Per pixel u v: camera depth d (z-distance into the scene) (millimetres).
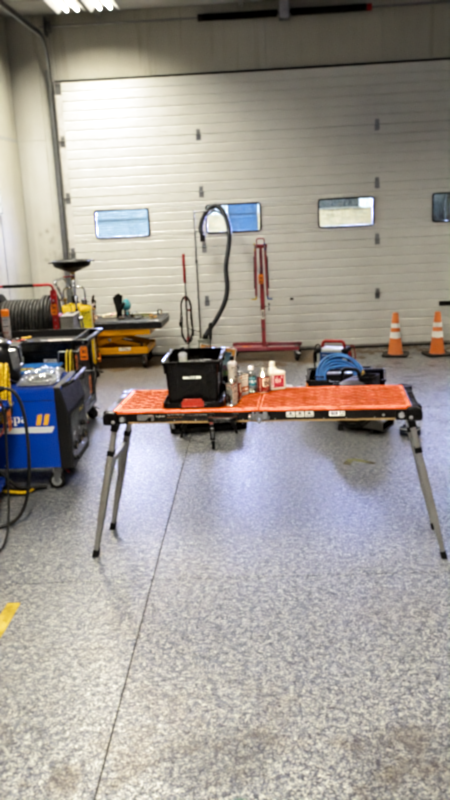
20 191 8999
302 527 4323
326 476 5090
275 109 8742
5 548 4248
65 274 9296
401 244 9025
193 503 4746
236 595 3616
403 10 8516
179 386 3847
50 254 9253
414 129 8736
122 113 8811
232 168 8902
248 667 3057
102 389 7833
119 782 2487
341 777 2460
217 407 3827
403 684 2906
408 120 8717
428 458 5336
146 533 4348
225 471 5279
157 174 8951
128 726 2749
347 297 9185
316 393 4029
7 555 4161
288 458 5478
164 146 8876
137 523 4490
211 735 2681
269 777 2475
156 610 3519
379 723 2700
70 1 7763
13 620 3498
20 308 7462
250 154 8860
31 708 2876
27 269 9149
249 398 3981
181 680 2996
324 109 8723
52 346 6089
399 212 8944
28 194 9105
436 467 5155
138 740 2675
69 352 5929
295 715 2762
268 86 8690
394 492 4761
